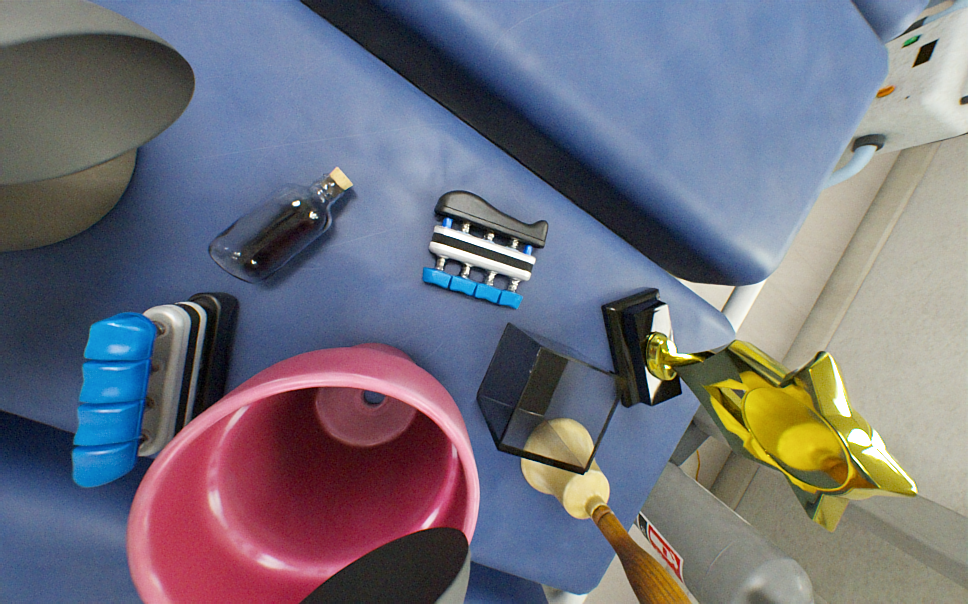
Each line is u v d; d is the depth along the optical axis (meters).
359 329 0.236
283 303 0.223
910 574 0.802
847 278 1.224
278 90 0.207
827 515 0.147
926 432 0.890
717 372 0.195
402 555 0.073
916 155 1.233
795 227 0.324
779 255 0.323
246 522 0.151
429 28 0.239
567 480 0.236
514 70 0.246
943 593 0.752
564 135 0.273
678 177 0.284
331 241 0.225
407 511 0.178
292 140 0.212
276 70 0.206
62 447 0.242
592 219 0.284
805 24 0.296
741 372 0.176
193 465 0.128
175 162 0.199
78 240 0.193
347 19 0.278
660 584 0.163
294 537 0.163
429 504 0.170
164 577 0.115
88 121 0.058
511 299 0.240
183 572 0.122
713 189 0.294
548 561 0.301
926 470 0.859
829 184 1.031
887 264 1.151
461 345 0.256
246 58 0.201
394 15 0.243
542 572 0.301
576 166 0.299
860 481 0.127
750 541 0.542
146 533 0.110
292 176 0.215
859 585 0.858
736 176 0.298
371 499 0.194
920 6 0.331
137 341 0.141
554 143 0.285
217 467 0.140
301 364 0.125
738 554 0.528
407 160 0.230
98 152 0.061
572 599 0.389
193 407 0.197
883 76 0.329
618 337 0.278
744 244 0.312
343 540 0.170
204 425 0.107
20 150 0.052
